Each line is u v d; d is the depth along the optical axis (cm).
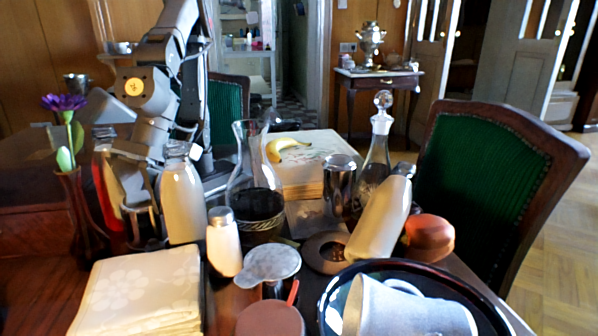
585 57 359.9
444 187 86.6
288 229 65.3
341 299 44.0
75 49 281.2
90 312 40.3
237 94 138.5
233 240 51.0
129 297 42.7
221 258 50.9
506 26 361.3
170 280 45.3
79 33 277.3
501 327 37.8
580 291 153.7
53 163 70.3
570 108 362.0
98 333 37.9
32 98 289.4
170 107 57.3
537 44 321.3
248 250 59.3
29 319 45.8
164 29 60.5
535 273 164.9
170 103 57.2
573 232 196.6
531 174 64.1
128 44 275.3
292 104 510.9
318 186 75.7
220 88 136.7
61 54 280.7
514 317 45.5
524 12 332.4
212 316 46.0
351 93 290.3
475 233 74.7
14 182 61.9
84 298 42.6
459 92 588.3
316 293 49.8
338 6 305.9
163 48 56.2
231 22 700.0
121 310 40.3
